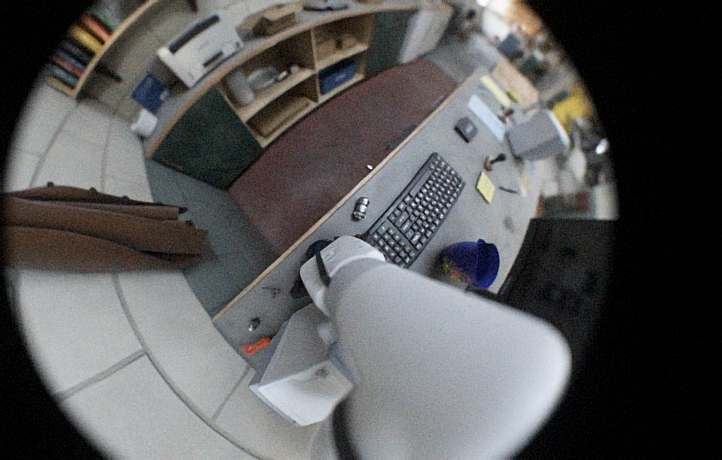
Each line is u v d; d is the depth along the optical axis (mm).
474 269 171
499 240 255
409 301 52
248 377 291
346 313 78
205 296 415
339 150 1285
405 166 317
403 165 318
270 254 1200
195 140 716
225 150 970
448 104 307
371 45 809
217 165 1022
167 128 518
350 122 1295
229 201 1278
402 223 294
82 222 93
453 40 1128
